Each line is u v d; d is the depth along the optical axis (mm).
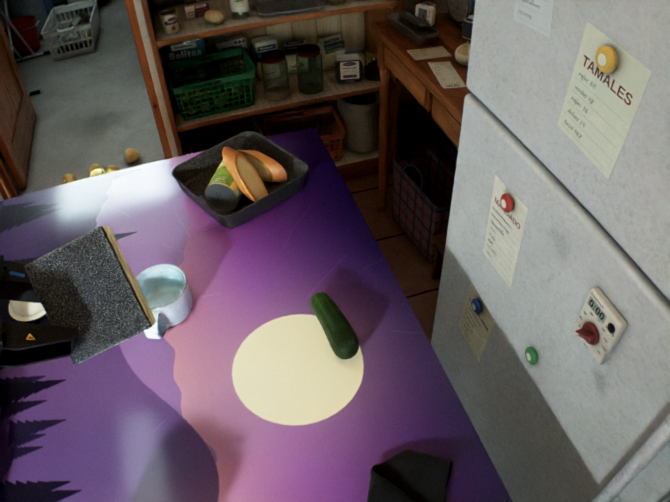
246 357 926
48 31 3663
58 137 3064
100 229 505
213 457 797
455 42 1788
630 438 733
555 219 805
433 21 1868
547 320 895
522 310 972
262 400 867
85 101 3357
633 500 749
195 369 909
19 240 1144
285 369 908
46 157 2920
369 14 2457
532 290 921
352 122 2552
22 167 2725
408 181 2187
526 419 1052
